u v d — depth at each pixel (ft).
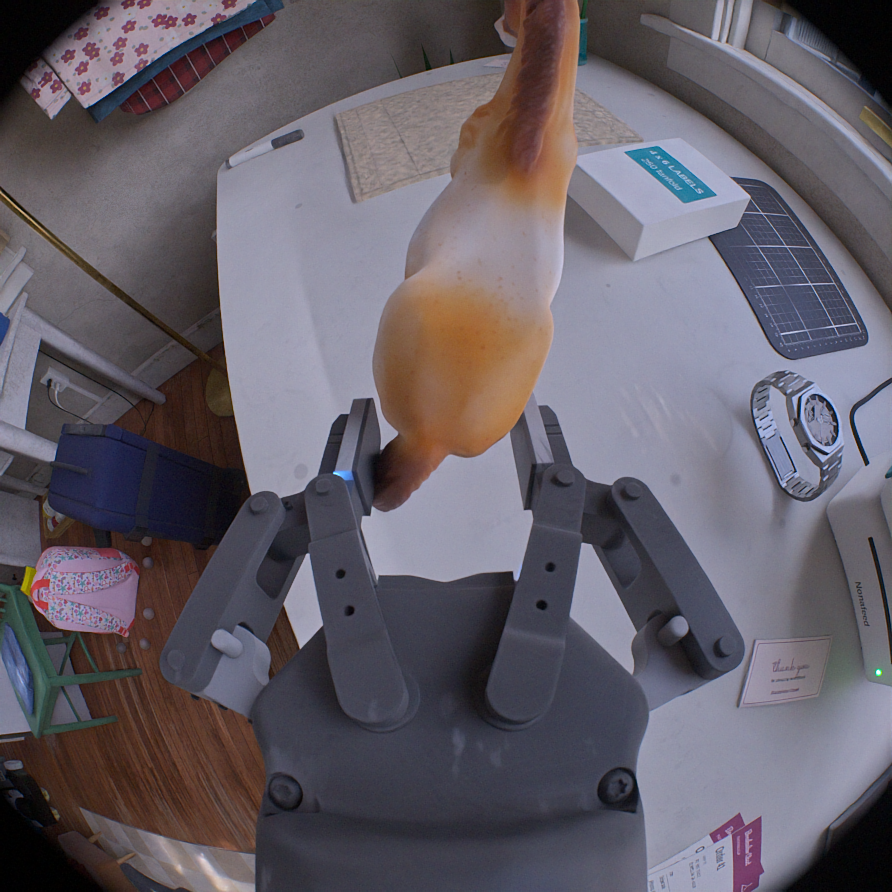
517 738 0.190
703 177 0.806
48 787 2.754
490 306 0.311
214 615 0.250
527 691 0.190
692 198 0.789
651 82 1.355
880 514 0.461
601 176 0.855
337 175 1.248
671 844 0.484
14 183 1.191
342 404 0.946
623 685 0.207
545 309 0.334
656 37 1.042
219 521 3.175
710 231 0.886
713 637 0.215
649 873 0.456
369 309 1.015
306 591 0.832
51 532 3.816
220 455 3.826
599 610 0.720
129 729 3.071
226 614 0.255
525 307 0.321
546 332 0.338
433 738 0.194
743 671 0.606
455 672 0.226
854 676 0.493
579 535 0.276
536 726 0.195
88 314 2.857
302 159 1.346
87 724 2.589
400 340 0.329
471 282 0.309
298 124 1.495
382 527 0.845
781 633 0.607
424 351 0.323
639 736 0.182
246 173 1.416
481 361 0.323
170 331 2.953
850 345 0.732
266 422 0.973
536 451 0.366
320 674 0.225
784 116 0.759
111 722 2.999
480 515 0.818
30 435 1.970
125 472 2.123
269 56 1.708
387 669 0.204
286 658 3.118
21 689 1.780
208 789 2.752
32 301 2.220
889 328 0.709
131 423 4.276
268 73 1.849
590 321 0.899
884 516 0.456
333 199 1.200
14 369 1.901
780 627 0.612
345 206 1.173
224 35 1.130
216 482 3.127
